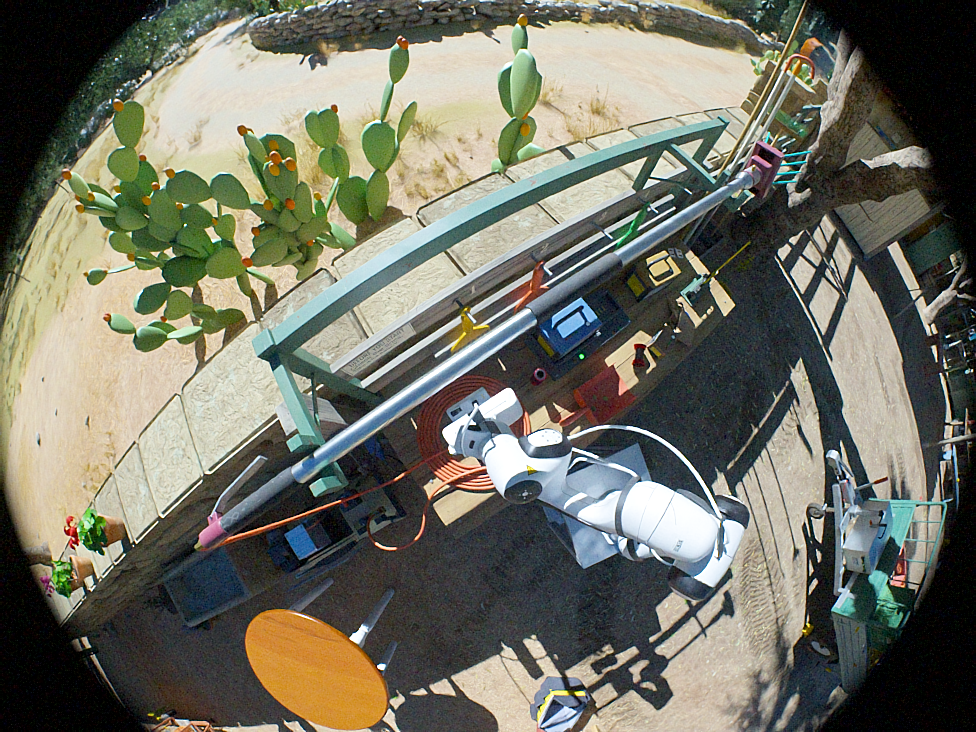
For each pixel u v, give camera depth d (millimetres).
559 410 1054
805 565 1520
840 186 976
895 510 937
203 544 344
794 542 1594
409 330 742
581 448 1022
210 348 2004
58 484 1537
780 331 2060
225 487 1004
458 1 3382
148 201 1020
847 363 1987
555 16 3876
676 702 1289
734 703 1183
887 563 722
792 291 2171
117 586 824
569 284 449
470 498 983
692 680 1344
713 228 2158
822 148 920
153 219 1119
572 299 453
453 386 1067
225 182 903
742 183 541
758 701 1128
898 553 669
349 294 478
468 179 2364
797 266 2259
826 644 941
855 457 1733
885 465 1664
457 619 1584
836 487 1252
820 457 1766
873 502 1066
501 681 1448
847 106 497
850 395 1899
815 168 1071
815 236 2407
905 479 1565
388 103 1604
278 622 920
